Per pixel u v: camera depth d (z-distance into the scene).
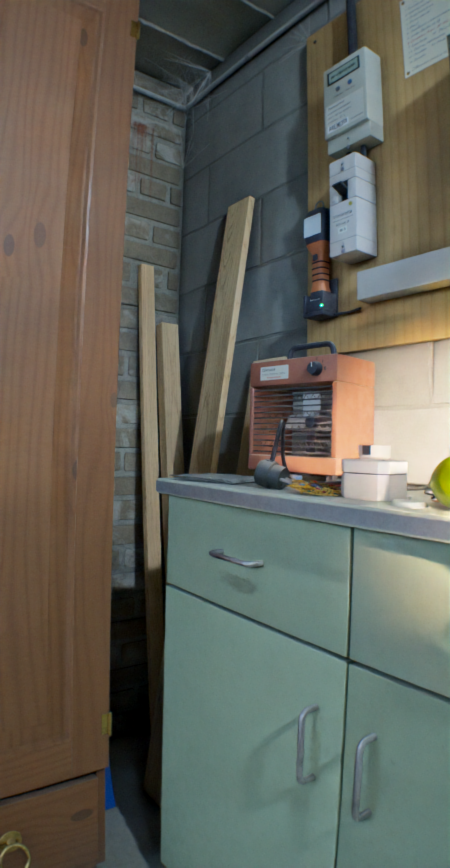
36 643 0.896
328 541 0.688
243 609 0.817
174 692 0.961
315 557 0.704
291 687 0.724
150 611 1.500
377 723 0.607
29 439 0.900
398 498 0.692
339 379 0.942
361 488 0.691
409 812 0.560
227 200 1.559
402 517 0.576
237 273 1.418
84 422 0.958
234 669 0.826
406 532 0.571
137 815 1.214
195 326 1.663
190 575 0.938
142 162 1.678
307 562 0.715
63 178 0.941
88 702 0.946
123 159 1.012
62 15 0.938
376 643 0.617
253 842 0.765
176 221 1.750
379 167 1.092
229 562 0.851
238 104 1.538
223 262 1.484
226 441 1.506
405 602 0.590
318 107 1.243
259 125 1.453
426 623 0.566
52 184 0.929
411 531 0.566
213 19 1.435
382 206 1.084
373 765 0.606
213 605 0.884
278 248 1.368
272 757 0.745
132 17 1.026
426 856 0.536
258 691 0.778
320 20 1.269
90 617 0.954
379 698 0.607
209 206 1.635
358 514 0.625
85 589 0.951
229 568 0.850
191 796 0.902
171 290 1.738
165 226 1.729
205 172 1.663
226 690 0.840
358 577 0.645
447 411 0.969
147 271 1.653
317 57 1.250
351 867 0.615
